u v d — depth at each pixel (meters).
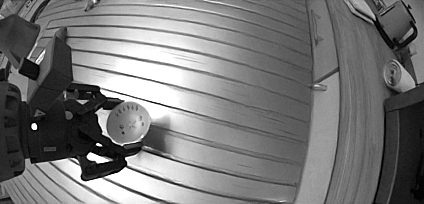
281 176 0.287
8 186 0.211
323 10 0.421
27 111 0.078
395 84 0.219
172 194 0.274
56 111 0.109
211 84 0.321
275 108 0.315
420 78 0.210
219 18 0.360
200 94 0.328
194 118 0.305
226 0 0.377
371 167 0.221
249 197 0.277
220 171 0.298
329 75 0.392
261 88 0.330
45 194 0.245
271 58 0.340
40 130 0.089
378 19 0.303
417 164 0.159
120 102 0.232
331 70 0.368
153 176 0.287
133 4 0.373
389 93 0.266
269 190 0.280
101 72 0.321
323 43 0.422
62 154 0.115
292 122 0.311
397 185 0.169
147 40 0.340
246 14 0.367
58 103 0.116
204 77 0.324
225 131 0.302
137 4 0.372
